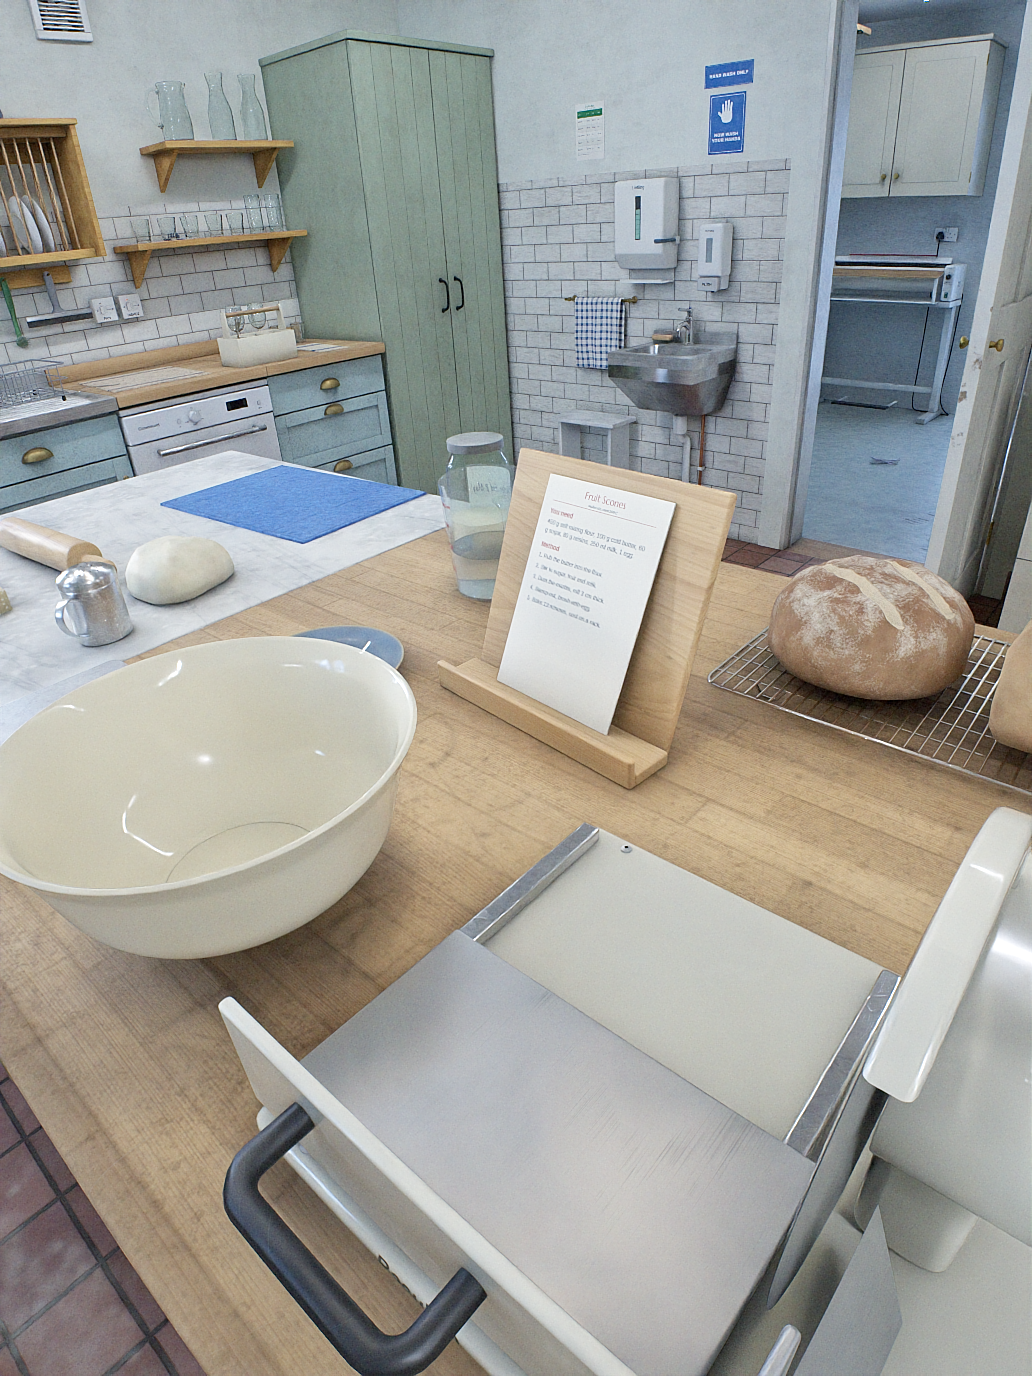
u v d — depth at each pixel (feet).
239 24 10.007
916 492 13.386
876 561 2.470
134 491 5.115
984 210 16.115
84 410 8.389
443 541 3.946
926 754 2.246
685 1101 1.238
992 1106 0.830
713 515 2.092
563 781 2.235
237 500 4.729
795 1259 0.871
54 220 9.210
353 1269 1.192
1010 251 6.279
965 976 0.687
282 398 10.243
